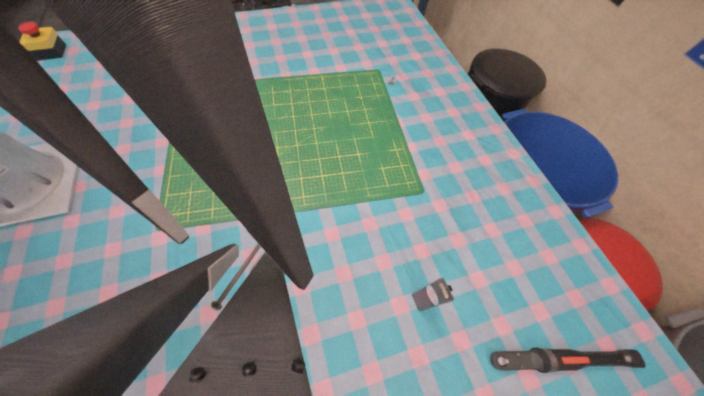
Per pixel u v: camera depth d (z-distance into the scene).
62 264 0.528
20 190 0.551
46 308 0.490
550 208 0.640
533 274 0.562
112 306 0.088
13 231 0.555
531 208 0.637
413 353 0.483
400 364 0.474
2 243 0.542
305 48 0.890
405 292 0.532
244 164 0.065
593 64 1.008
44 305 0.492
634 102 0.919
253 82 0.061
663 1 0.802
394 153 0.694
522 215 0.627
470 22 1.531
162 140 0.683
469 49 1.585
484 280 0.551
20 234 0.552
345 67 0.853
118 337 0.073
